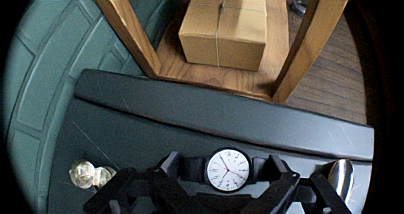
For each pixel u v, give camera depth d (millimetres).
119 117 224
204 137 204
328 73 974
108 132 219
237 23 388
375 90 870
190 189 184
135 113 226
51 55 206
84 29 263
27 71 164
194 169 142
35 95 188
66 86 257
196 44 426
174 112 218
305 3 1150
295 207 159
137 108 226
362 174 152
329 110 893
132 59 450
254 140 196
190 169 144
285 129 194
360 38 1042
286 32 521
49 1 161
